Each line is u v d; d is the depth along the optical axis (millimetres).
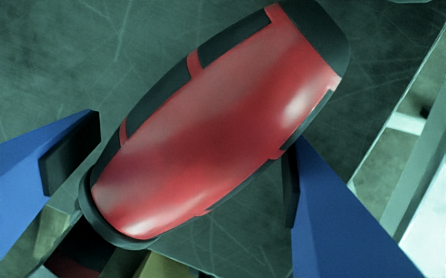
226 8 148
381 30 144
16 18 160
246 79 76
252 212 186
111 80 166
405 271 57
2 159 78
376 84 153
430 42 144
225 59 77
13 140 87
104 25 157
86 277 92
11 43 165
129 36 157
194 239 197
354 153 167
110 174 91
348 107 159
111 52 161
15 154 81
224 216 189
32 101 176
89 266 95
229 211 187
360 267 57
